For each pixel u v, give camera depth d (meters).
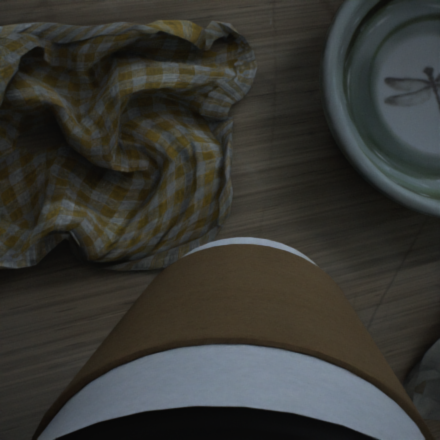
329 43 0.199
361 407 0.081
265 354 0.088
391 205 0.230
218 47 0.213
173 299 0.112
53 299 0.196
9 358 0.192
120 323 0.118
